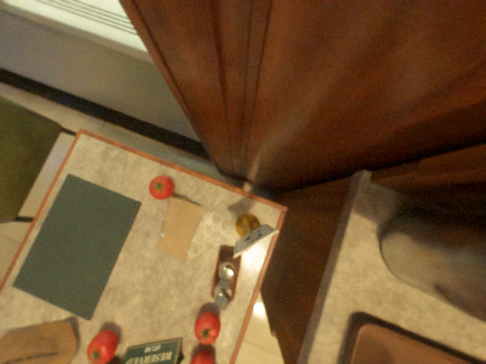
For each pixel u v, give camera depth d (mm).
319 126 274
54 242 432
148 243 431
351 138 273
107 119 1272
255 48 178
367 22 129
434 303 270
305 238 448
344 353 263
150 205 443
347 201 311
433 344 263
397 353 257
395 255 253
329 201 397
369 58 152
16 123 569
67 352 384
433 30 120
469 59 128
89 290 417
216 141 516
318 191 474
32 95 1302
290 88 220
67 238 433
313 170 475
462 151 176
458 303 189
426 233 220
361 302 272
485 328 265
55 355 374
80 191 448
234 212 438
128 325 408
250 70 208
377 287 274
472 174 167
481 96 148
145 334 405
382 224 286
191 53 212
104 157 460
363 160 324
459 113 170
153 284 419
